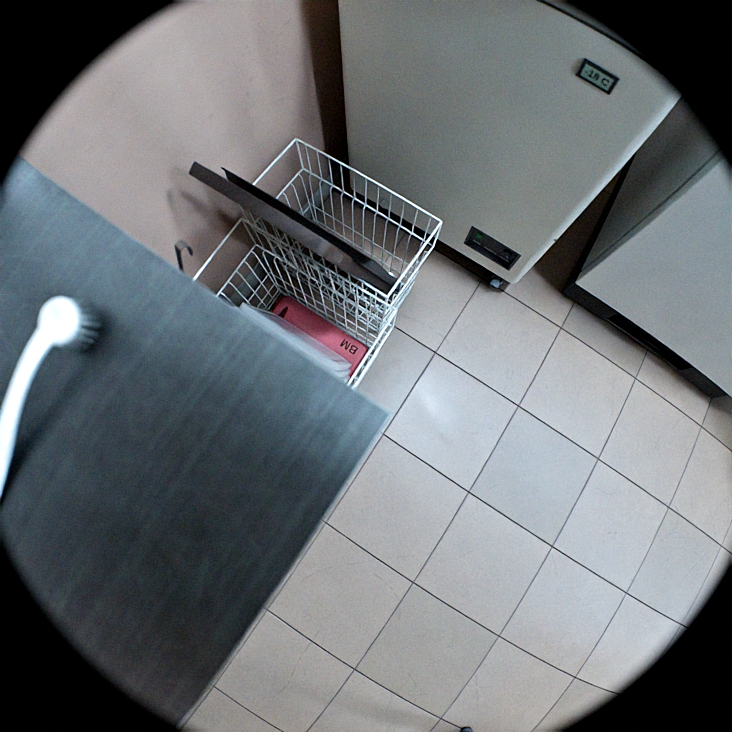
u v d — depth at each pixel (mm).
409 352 1218
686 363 1163
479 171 843
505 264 1113
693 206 673
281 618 1043
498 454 1150
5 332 315
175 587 271
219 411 301
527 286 1271
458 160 852
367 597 1059
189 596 270
